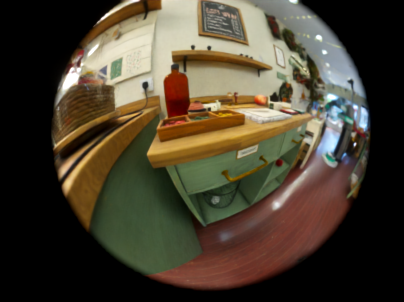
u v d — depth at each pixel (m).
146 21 0.185
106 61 0.206
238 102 0.687
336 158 0.510
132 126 0.169
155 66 0.419
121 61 0.280
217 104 0.396
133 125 0.174
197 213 0.334
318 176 0.606
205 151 0.168
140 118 0.219
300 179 0.728
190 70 0.508
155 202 0.197
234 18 0.356
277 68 0.704
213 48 0.481
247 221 0.508
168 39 0.357
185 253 0.123
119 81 0.338
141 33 0.237
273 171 0.592
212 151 0.174
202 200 0.679
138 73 0.379
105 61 0.200
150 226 0.106
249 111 0.334
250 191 0.582
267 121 0.246
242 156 0.252
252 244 0.284
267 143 0.280
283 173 0.674
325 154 0.836
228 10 0.292
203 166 0.220
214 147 0.171
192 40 0.413
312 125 0.694
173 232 0.180
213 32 0.407
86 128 0.059
